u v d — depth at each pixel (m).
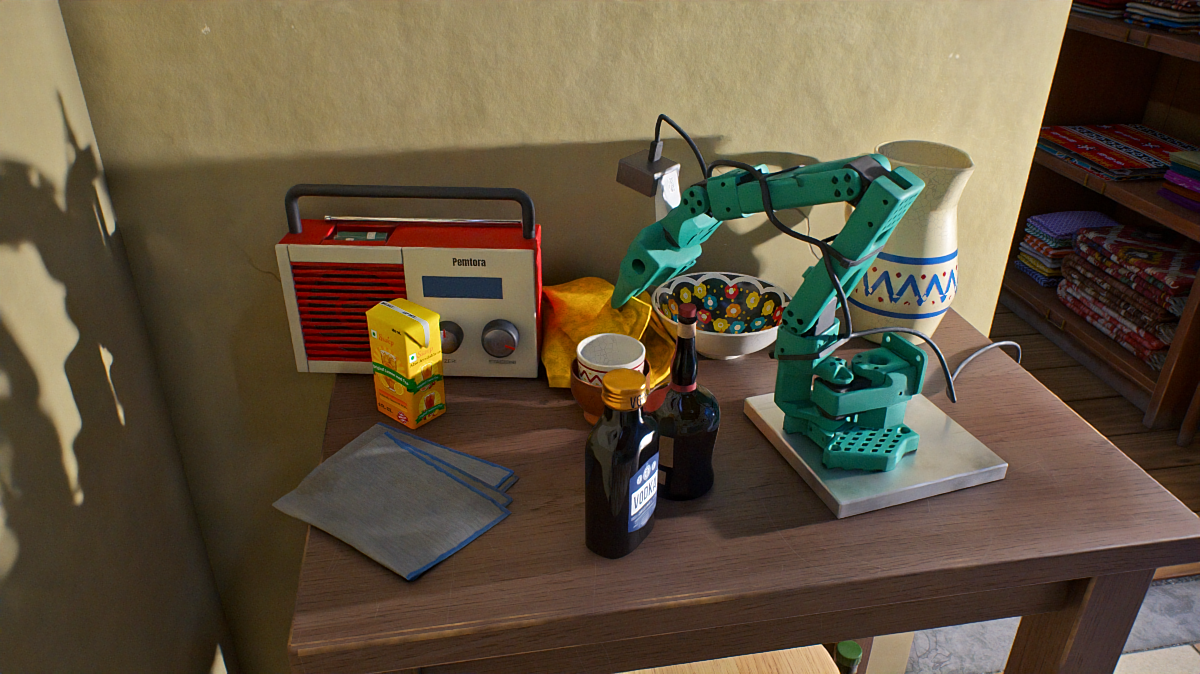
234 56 0.815
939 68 0.947
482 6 0.833
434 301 0.831
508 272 0.814
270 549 1.087
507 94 0.877
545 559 0.649
